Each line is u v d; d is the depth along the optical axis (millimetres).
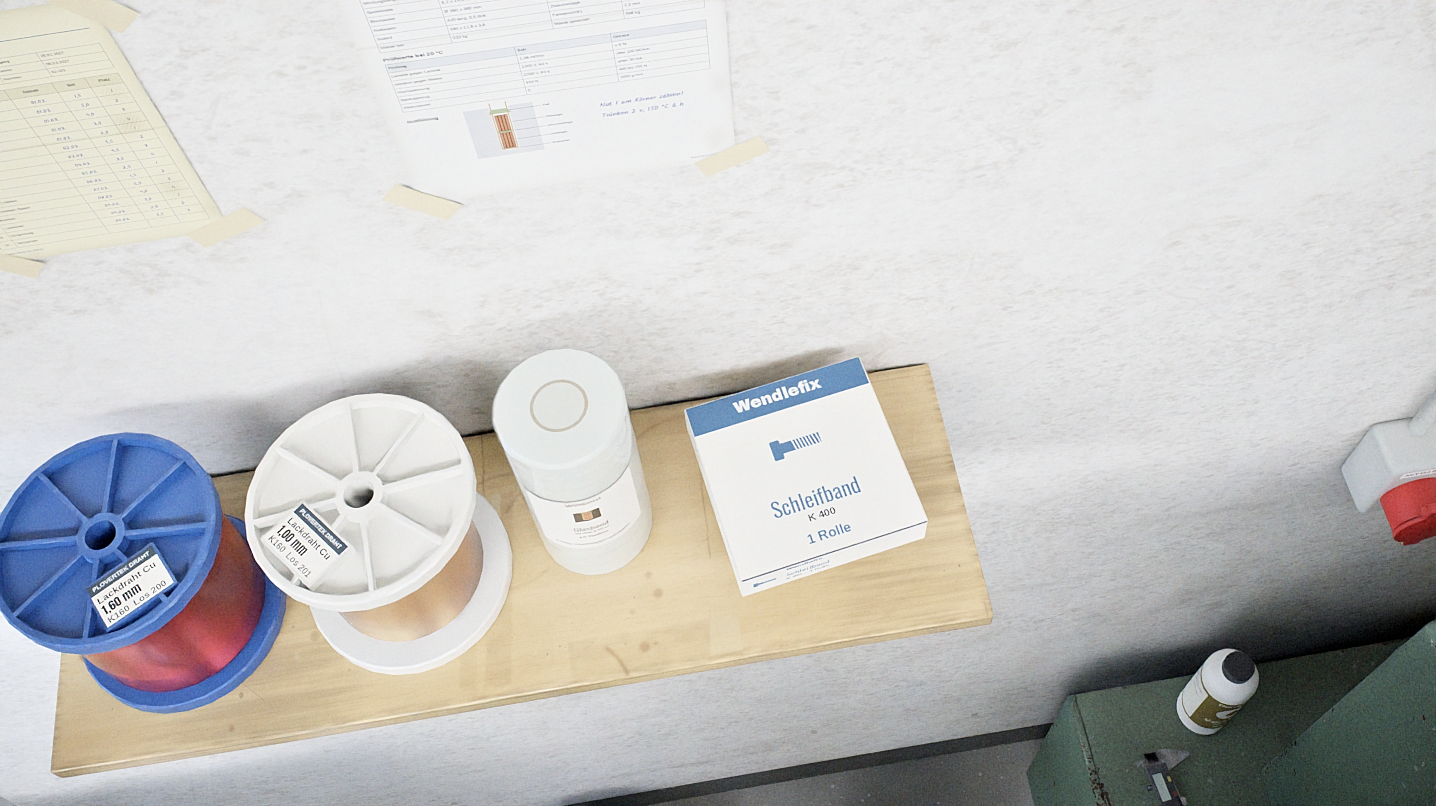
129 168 840
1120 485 1513
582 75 830
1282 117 979
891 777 2429
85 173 837
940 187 986
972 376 1242
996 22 848
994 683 2107
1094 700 1987
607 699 1880
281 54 781
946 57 869
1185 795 1915
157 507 995
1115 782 1928
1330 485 1610
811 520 1054
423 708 1065
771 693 1975
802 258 1037
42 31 738
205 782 1915
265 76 793
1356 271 1185
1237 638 2099
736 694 1953
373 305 1003
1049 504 1529
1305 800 1774
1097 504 1551
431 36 785
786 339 1136
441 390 1120
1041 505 1528
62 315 956
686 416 1105
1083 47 881
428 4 764
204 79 788
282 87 803
